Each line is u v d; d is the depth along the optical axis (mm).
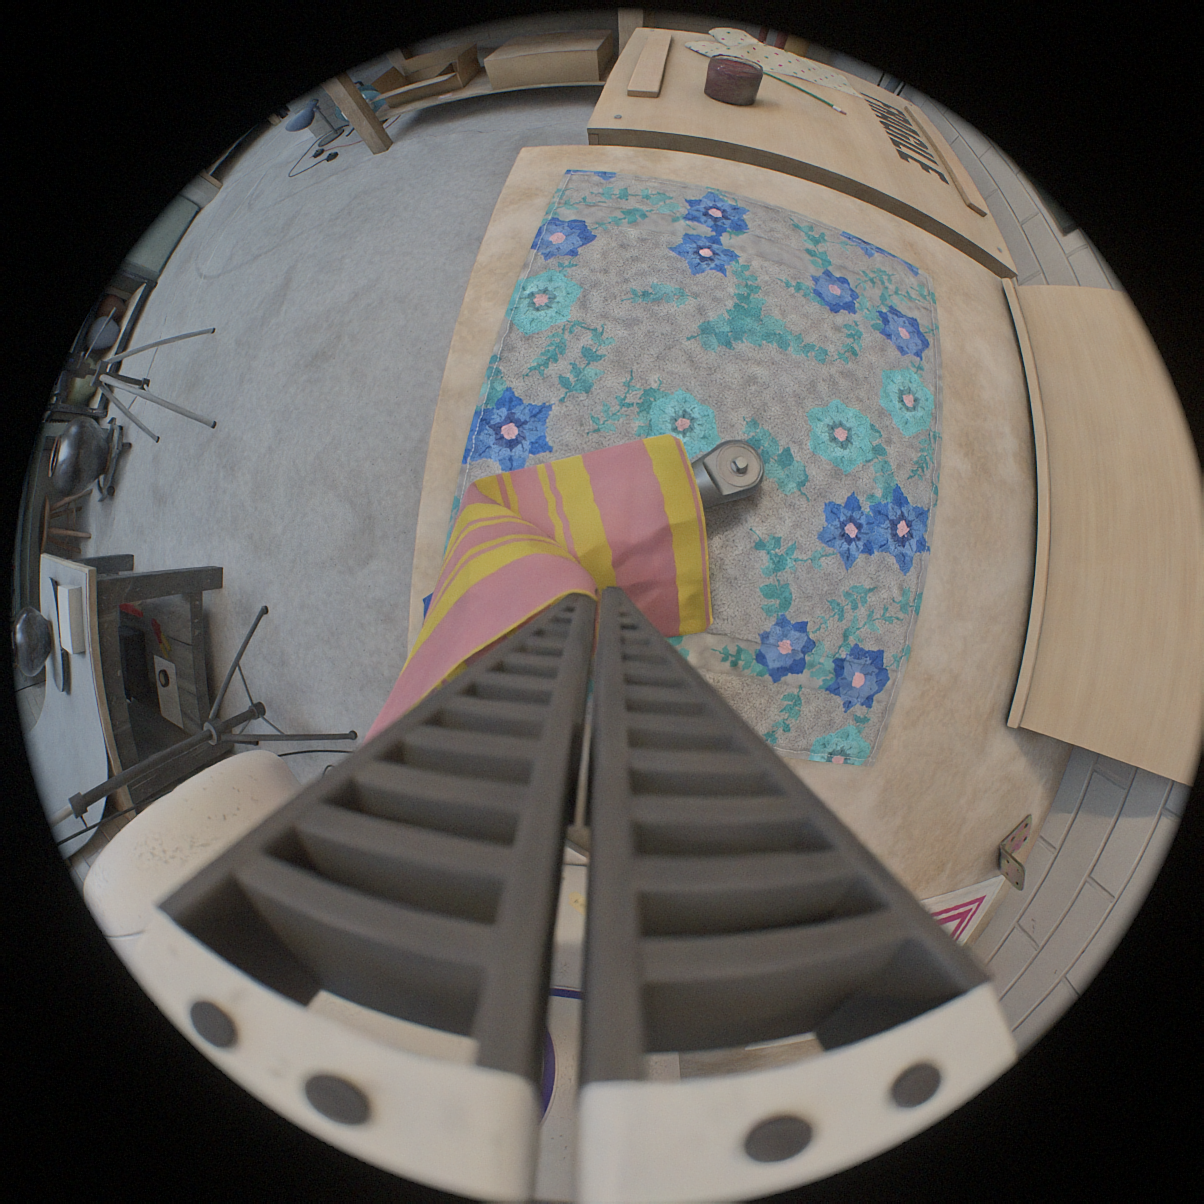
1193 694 86
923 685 295
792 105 268
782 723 295
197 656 993
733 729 55
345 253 954
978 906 326
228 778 100
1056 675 250
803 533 280
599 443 276
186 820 75
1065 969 141
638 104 283
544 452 277
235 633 1112
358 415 1029
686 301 262
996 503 275
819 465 274
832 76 221
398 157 884
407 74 509
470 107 839
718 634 288
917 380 262
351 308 985
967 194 257
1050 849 287
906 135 255
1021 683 275
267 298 968
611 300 263
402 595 1084
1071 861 239
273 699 1133
